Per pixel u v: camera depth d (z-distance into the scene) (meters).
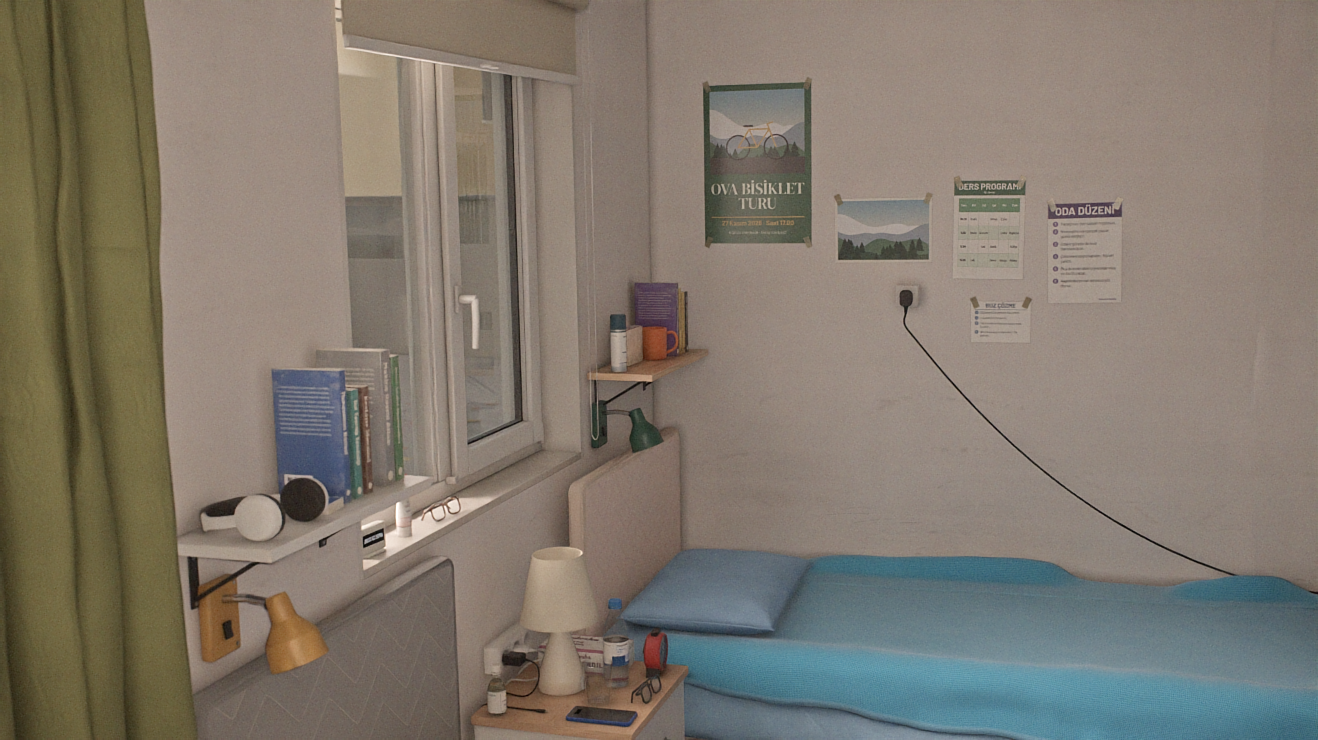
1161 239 3.908
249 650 2.332
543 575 3.199
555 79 3.508
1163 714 3.186
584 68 3.774
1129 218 3.927
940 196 4.081
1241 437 3.918
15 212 1.583
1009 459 4.129
